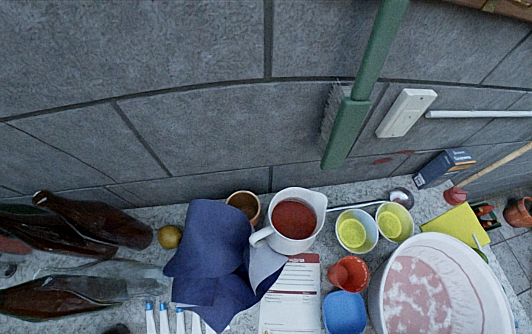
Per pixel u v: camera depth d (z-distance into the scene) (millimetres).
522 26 191
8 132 218
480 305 339
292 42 201
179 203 537
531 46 218
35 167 294
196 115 274
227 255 397
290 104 285
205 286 352
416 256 456
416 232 510
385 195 573
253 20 174
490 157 624
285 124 323
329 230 512
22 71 160
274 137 349
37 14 126
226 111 278
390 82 270
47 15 129
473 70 254
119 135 275
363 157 466
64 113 218
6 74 157
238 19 171
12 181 314
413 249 432
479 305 341
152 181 411
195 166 388
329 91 272
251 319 395
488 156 610
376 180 600
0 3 112
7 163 269
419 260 462
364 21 185
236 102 267
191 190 478
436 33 200
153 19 156
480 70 255
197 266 367
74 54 162
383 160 490
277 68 228
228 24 174
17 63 152
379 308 308
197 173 419
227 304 394
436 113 332
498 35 203
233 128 312
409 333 373
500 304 307
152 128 277
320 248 486
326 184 576
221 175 436
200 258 375
